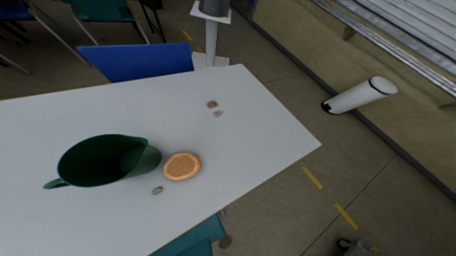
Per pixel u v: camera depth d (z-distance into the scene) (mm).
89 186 215
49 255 261
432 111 1273
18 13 848
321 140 1478
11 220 271
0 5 846
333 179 1276
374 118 1676
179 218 332
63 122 377
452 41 1058
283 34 2051
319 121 1617
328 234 1033
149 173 364
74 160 244
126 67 516
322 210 1111
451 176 1399
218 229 550
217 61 1709
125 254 283
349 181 1305
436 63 1108
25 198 290
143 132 413
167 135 425
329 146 1463
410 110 1387
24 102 379
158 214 327
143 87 490
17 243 259
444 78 1093
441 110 1228
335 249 995
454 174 1374
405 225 1215
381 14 1264
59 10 1531
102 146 289
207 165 408
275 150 487
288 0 1755
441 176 1461
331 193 1202
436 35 1100
